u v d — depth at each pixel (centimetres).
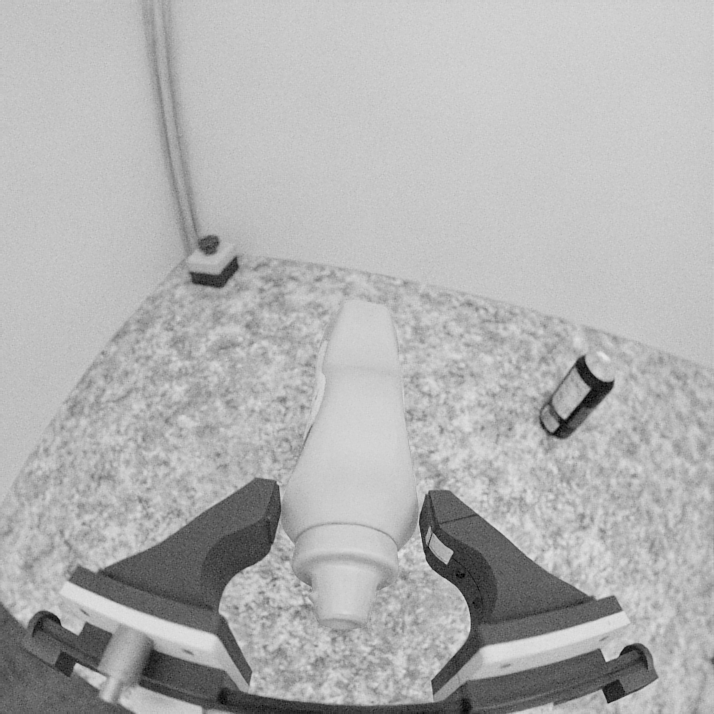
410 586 28.4
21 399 30.8
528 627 5.4
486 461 37.9
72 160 29.9
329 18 29.9
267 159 48.5
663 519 30.5
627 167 33.4
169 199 53.2
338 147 45.0
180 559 7.7
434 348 49.6
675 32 16.9
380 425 12.7
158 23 28.7
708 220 32.1
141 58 31.9
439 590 28.0
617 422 41.5
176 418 39.6
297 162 48.1
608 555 28.6
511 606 6.8
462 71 32.3
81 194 33.7
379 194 49.5
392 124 40.6
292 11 29.4
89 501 30.4
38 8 14.0
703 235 34.1
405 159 44.2
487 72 31.4
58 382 37.5
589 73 26.4
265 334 49.9
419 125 39.8
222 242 63.2
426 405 43.0
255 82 38.5
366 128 41.9
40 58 18.0
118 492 32.0
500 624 5.6
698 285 40.2
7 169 21.1
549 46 25.9
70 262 35.7
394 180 47.2
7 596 19.6
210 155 49.2
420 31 29.4
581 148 34.5
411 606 27.0
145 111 38.5
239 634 24.0
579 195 39.7
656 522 30.4
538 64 28.2
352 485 11.8
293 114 42.0
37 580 22.3
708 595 21.8
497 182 42.9
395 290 58.2
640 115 27.3
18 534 25.1
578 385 33.5
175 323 50.9
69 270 35.9
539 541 30.9
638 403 43.9
